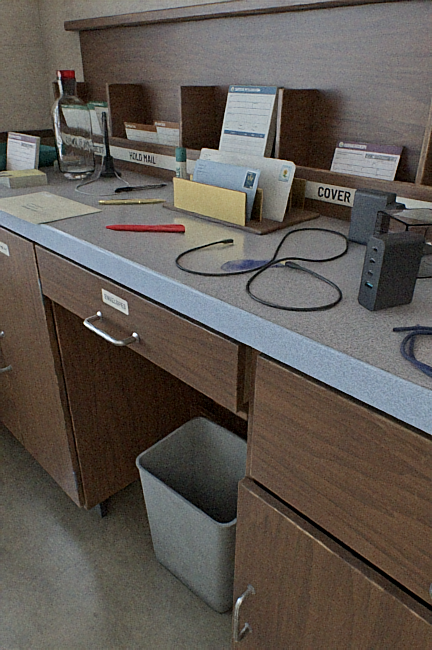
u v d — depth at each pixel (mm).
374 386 446
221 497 1367
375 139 925
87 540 1376
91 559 1322
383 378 435
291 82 1014
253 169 835
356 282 627
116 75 1419
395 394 432
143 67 1324
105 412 1273
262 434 633
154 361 773
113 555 1334
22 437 1536
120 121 1346
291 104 938
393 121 890
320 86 970
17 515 1451
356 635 630
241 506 728
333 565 617
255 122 1062
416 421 425
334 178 882
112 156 1249
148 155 1245
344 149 960
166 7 1209
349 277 643
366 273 545
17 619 1175
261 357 586
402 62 845
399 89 864
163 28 1224
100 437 1292
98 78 1486
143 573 1287
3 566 1301
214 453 1325
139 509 1476
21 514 1455
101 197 1047
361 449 517
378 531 539
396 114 882
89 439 1265
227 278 635
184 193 910
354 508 555
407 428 468
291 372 557
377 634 599
